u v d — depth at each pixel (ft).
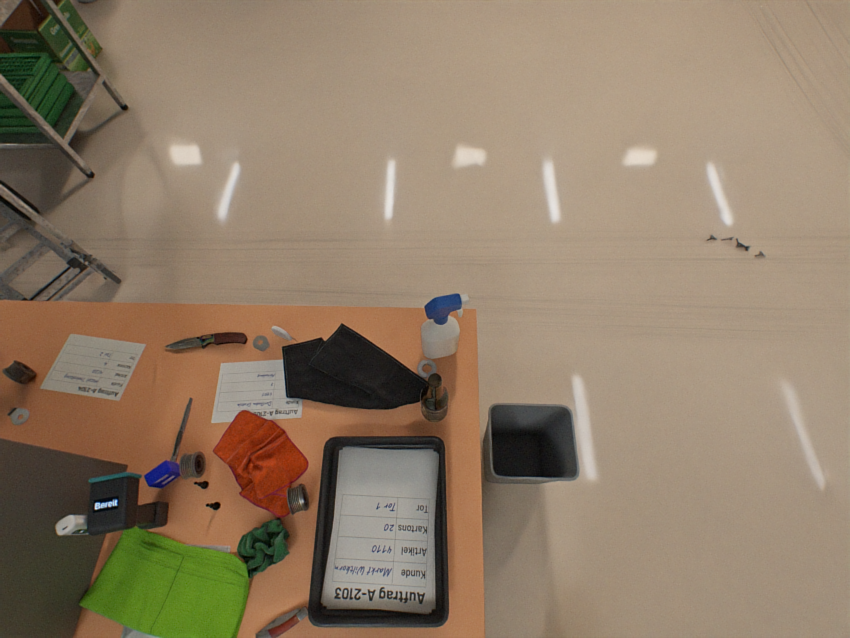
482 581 2.735
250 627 2.656
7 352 3.533
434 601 2.677
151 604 2.703
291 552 2.834
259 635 2.602
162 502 2.906
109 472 2.921
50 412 3.297
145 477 2.910
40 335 3.595
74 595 2.654
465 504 2.938
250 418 3.225
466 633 2.617
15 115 7.712
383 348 3.468
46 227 6.267
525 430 5.948
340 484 2.993
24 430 3.240
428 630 2.628
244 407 3.276
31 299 6.351
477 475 3.020
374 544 2.823
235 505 2.970
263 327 3.579
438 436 3.146
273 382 3.360
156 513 2.840
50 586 2.486
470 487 2.986
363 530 2.861
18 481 2.283
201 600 2.711
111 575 2.786
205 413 3.265
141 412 3.280
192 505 2.977
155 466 3.100
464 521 2.892
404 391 3.294
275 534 2.861
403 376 3.352
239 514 2.944
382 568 2.760
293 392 3.295
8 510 2.232
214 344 3.520
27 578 2.344
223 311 3.656
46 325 3.636
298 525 2.905
